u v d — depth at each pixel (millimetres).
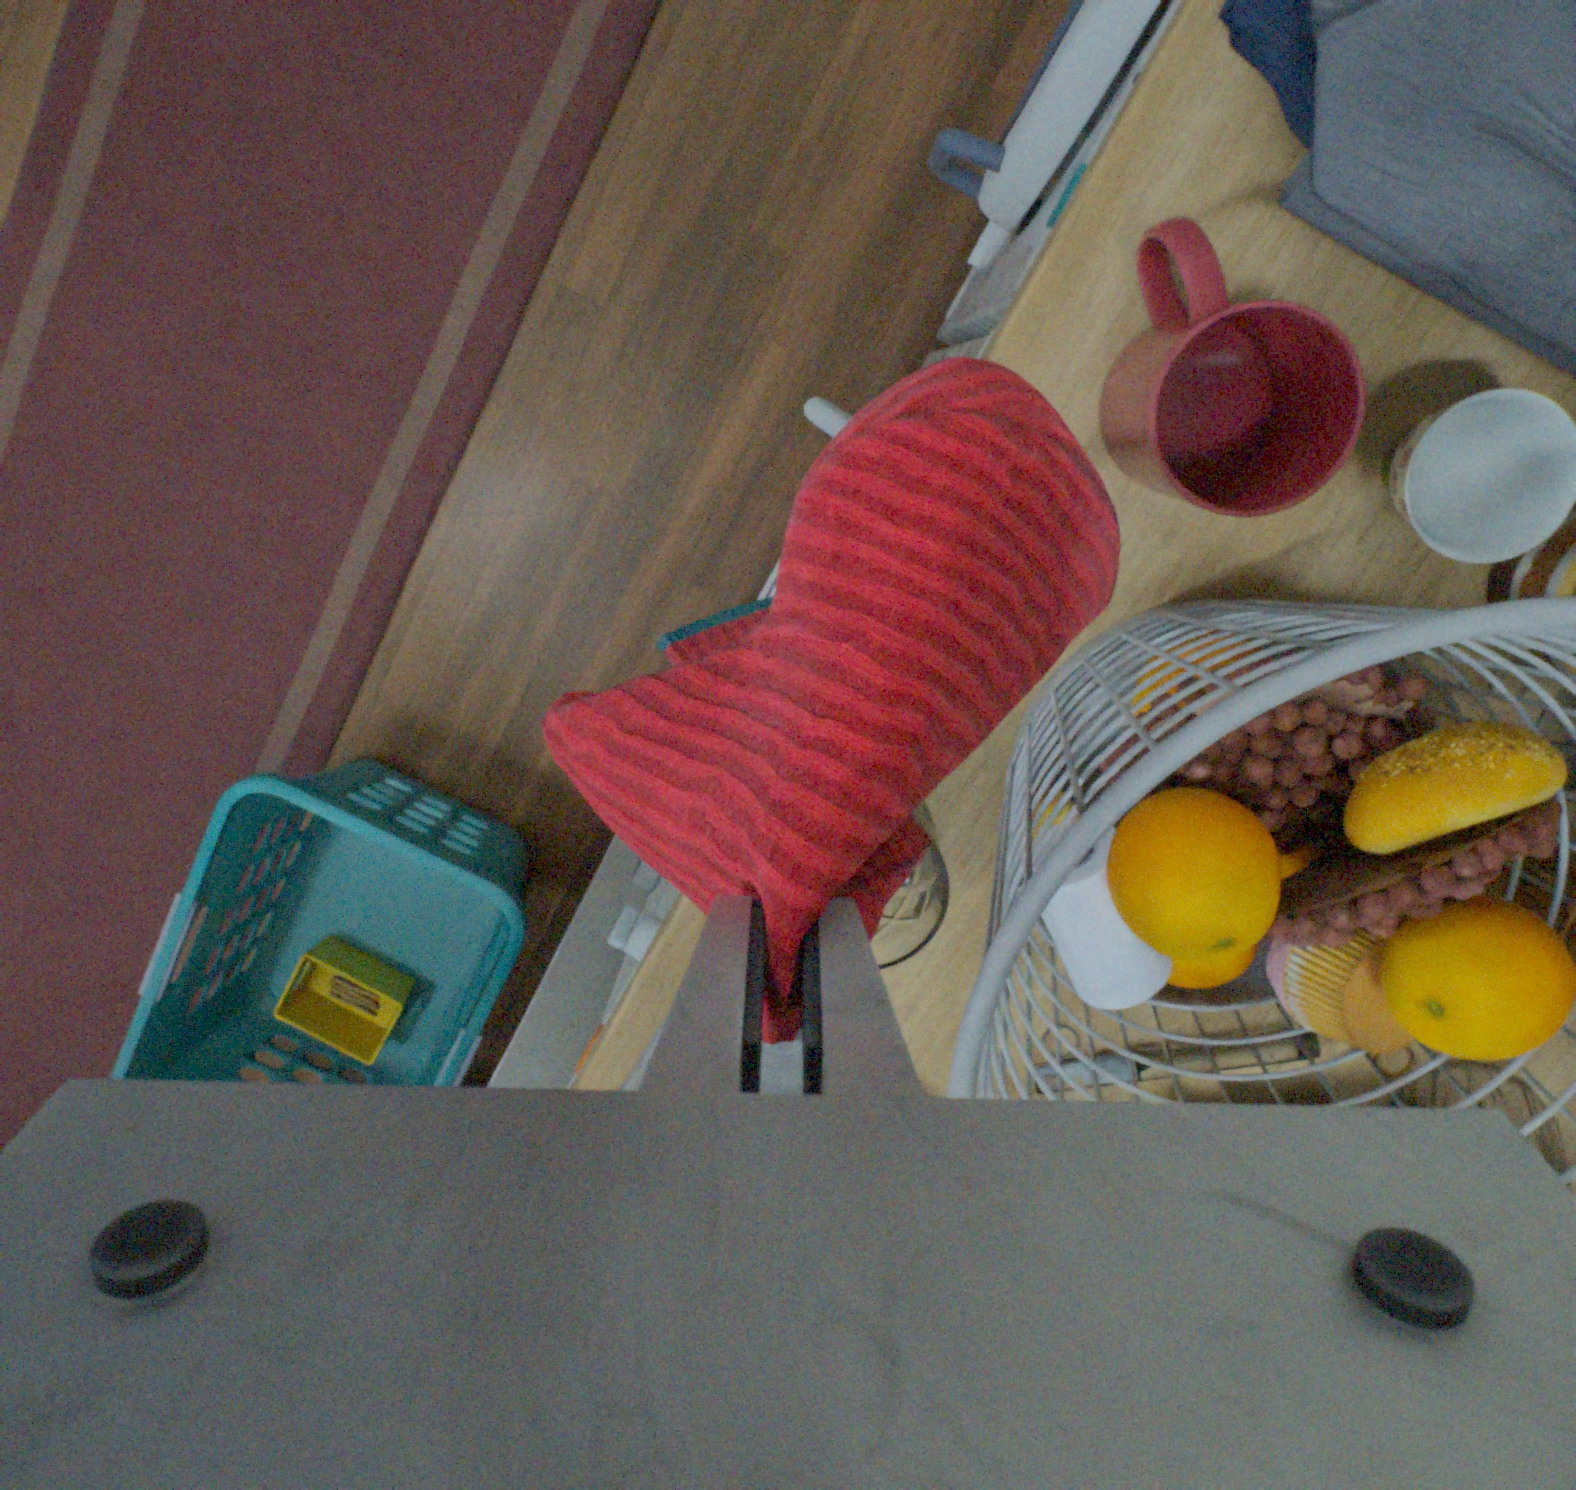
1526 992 431
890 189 1346
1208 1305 66
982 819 607
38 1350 62
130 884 1652
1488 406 494
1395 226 450
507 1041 1698
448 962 1662
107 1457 56
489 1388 60
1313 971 501
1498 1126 80
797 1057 632
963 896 620
